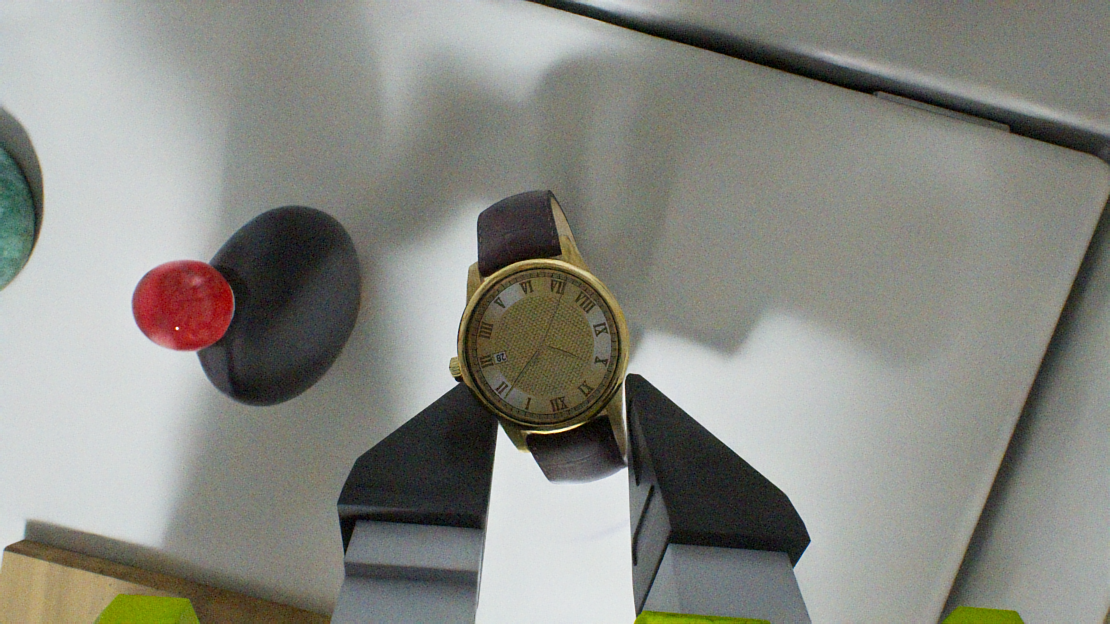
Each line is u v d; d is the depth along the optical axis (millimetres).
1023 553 173
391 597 97
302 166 207
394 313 202
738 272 184
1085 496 170
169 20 215
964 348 174
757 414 183
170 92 215
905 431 176
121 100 219
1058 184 170
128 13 218
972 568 181
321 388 206
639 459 139
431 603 97
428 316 200
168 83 215
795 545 108
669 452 127
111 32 219
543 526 194
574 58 192
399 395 202
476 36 197
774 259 182
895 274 177
